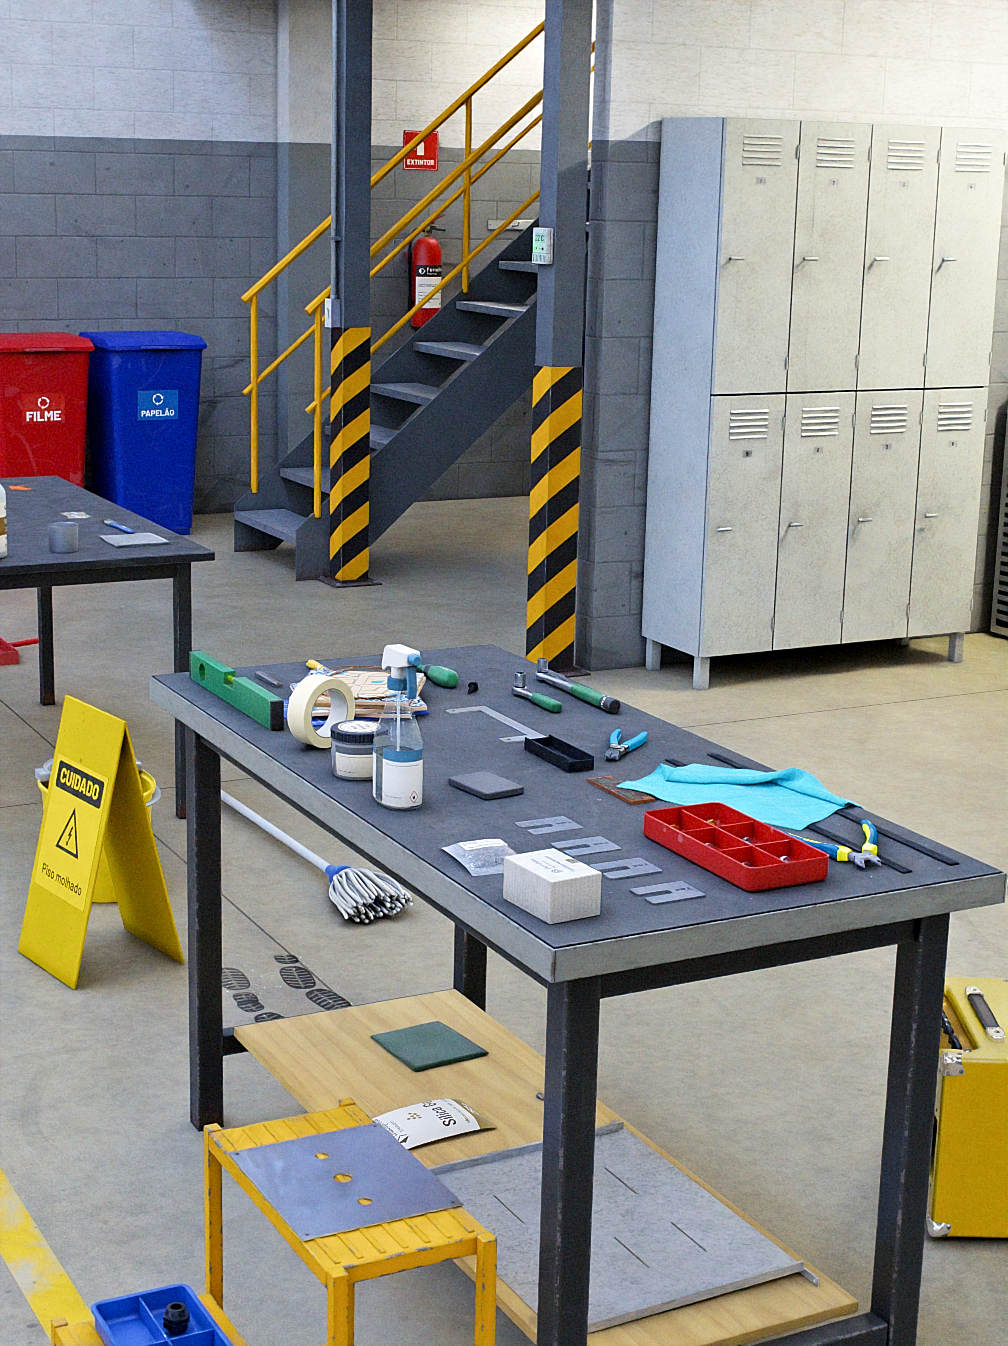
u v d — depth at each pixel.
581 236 7.228
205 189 10.473
